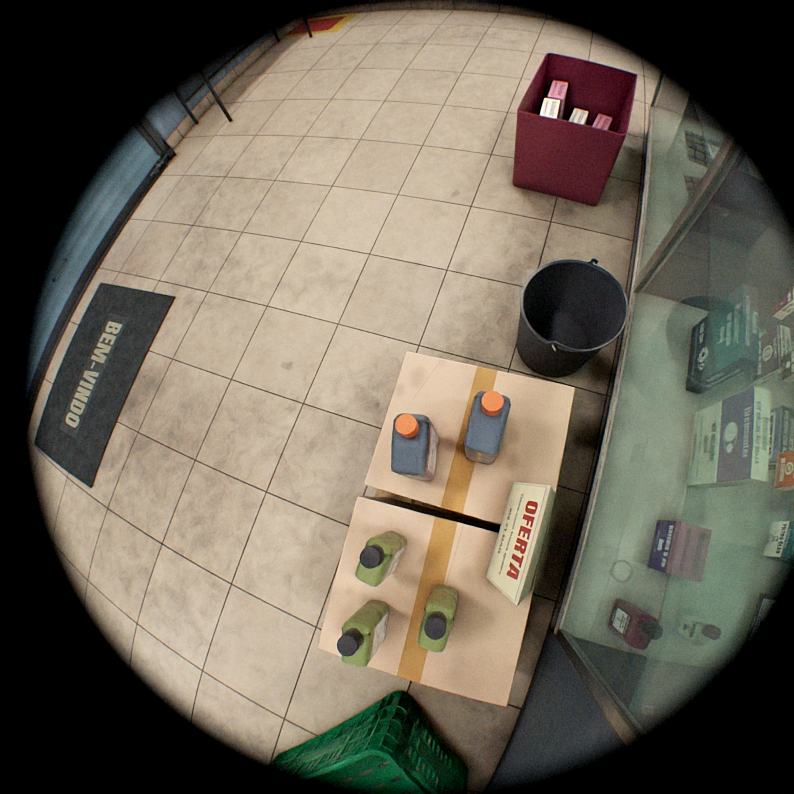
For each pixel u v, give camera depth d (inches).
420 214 56.20
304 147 65.05
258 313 54.40
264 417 49.13
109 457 50.55
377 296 52.60
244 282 56.62
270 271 56.56
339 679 38.38
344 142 63.94
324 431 47.48
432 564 27.68
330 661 39.10
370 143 62.92
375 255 54.84
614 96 49.44
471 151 59.25
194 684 39.46
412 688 37.31
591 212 52.68
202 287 57.62
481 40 70.95
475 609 26.34
